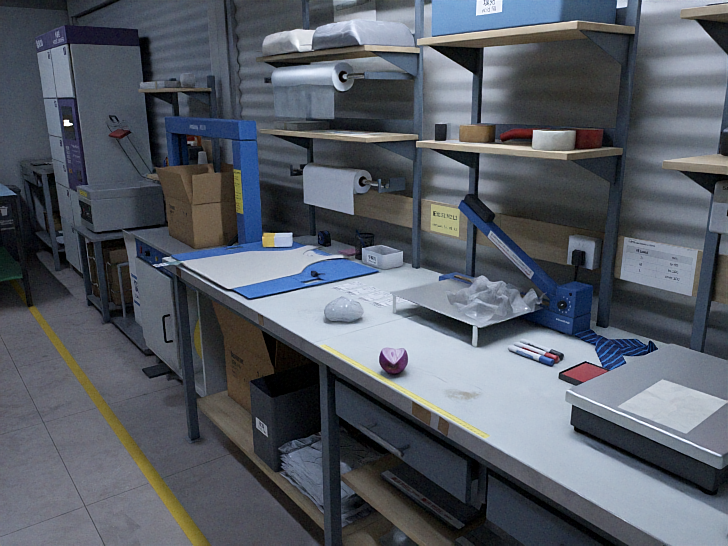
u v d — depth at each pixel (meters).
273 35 2.488
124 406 3.151
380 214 2.582
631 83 1.615
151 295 3.355
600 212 1.850
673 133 1.638
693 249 1.571
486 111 2.151
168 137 3.466
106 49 4.455
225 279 2.253
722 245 1.598
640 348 1.640
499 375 1.498
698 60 1.569
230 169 3.350
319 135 2.379
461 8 1.714
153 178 4.111
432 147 1.892
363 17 2.576
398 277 2.313
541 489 1.117
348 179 2.445
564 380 1.463
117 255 4.328
